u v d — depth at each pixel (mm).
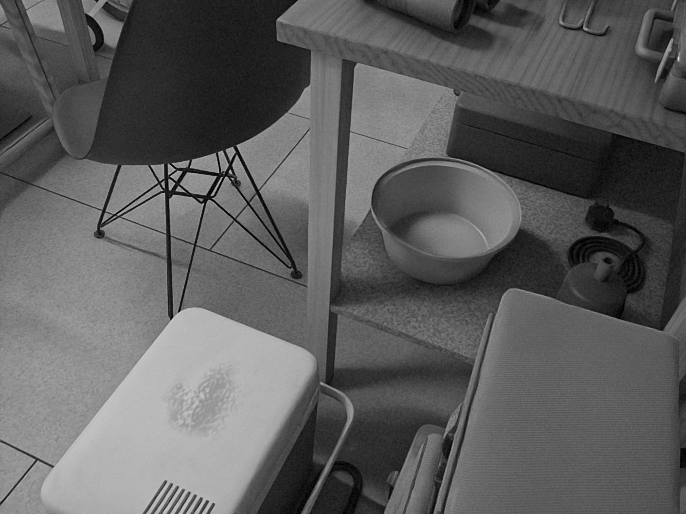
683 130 685
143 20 904
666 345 698
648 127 698
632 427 632
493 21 820
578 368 676
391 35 785
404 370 1424
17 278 1548
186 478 886
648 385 665
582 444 617
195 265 1600
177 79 1002
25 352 1411
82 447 909
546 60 762
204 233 1675
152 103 1029
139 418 942
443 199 1336
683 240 1394
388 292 1203
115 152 1120
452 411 1361
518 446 611
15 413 1313
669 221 1368
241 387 984
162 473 889
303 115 2038
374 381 1401
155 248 1632
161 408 954
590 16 840
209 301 1527
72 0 1841
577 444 617
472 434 621
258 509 947
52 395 1344
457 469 602
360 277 1225
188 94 1035
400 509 851
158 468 893
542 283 1235
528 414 635
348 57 791
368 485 1246
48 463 1247
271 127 1989
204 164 1858
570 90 721
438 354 1456
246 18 969
